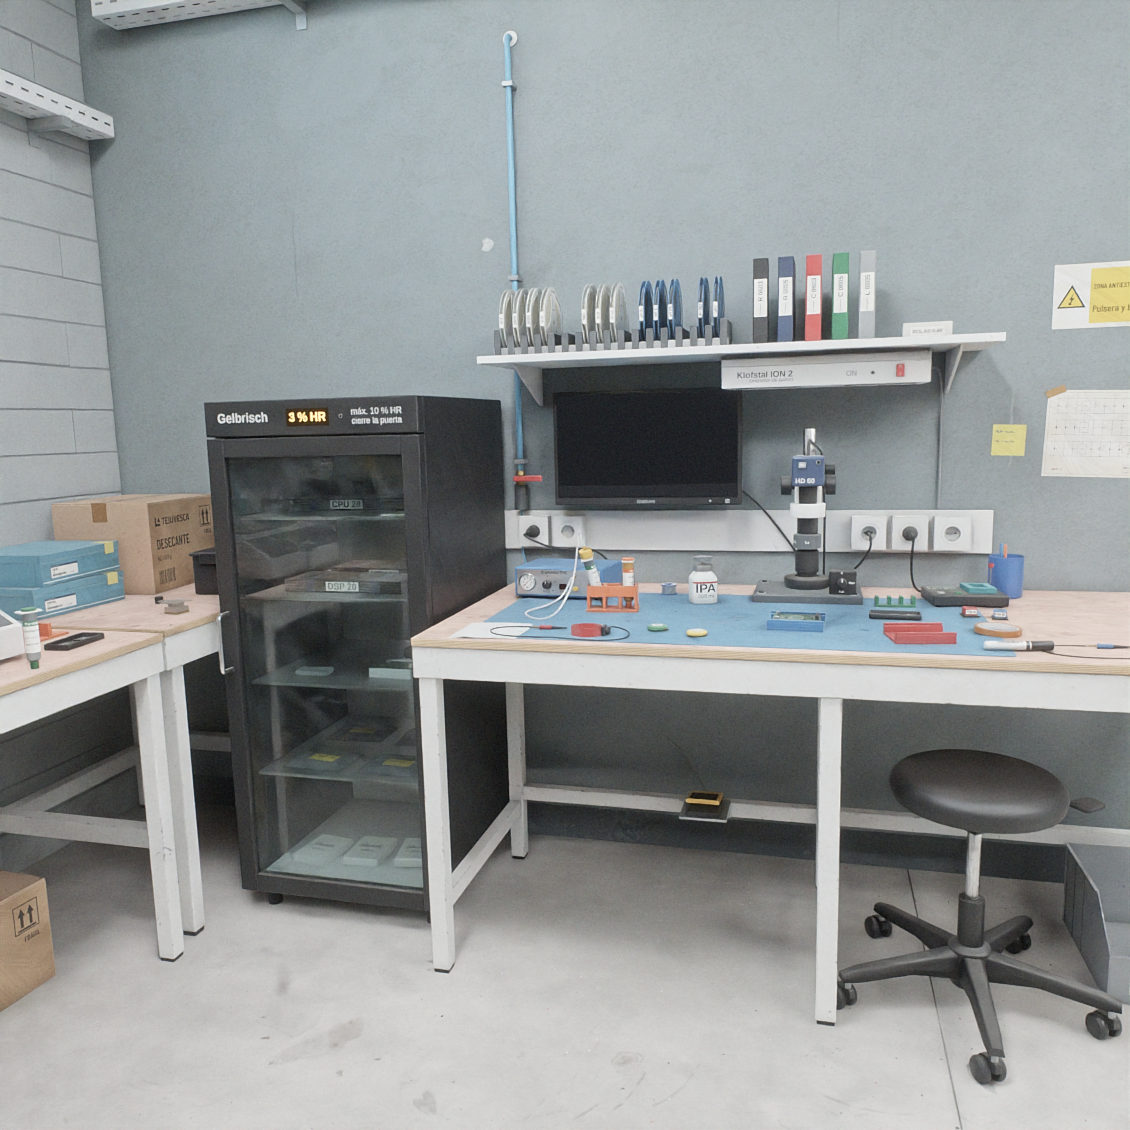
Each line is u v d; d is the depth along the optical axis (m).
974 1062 1.722
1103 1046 1.812
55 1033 1.932
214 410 2.205
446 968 2.103
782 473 2.473
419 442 2.086
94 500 2.721
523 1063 1.805
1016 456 2.321
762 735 2.591
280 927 2.322
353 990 2.054
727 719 2.610
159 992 2.064
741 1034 1.874
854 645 1.826
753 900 2.396
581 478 2.512
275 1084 1.764
